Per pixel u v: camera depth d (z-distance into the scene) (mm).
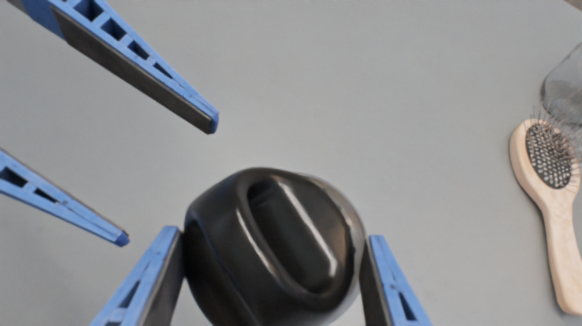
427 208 444
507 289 409
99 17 147
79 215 127
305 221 107
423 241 426
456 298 401
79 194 422
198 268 108
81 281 383
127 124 464
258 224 107
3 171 126
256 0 572
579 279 399
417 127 493
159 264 95
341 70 525
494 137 494
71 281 382
